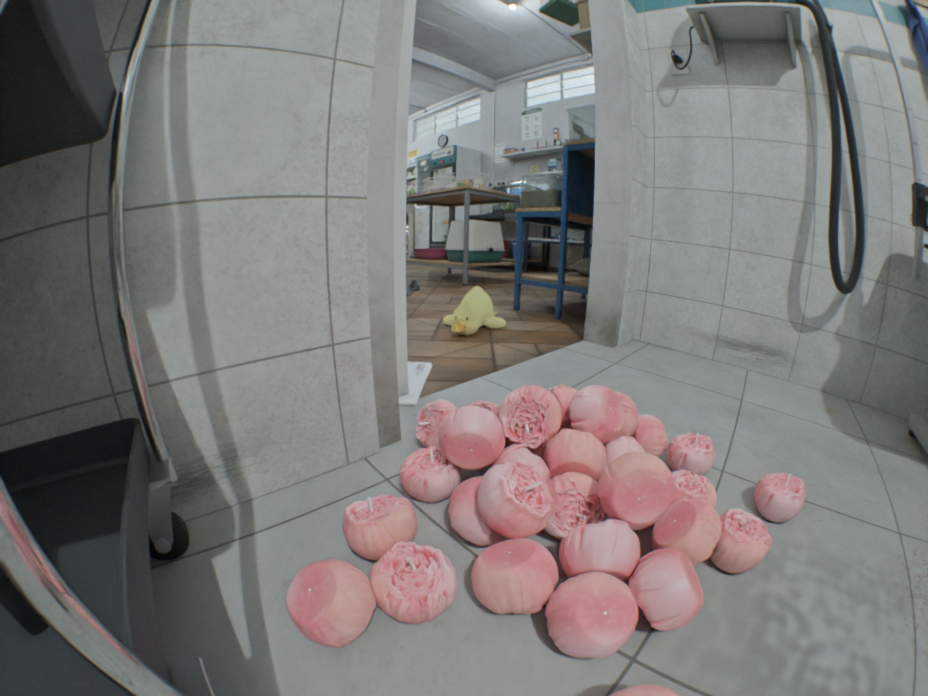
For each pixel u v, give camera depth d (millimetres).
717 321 1031
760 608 226
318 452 476
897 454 381
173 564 268
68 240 188
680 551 265
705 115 865
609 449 445
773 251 832
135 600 100
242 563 304
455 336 1265
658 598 229
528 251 4401
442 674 218
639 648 227
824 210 660
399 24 382
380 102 413
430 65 3564
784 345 859
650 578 246
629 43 855
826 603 188
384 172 454
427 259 3187
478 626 270
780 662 154
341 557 342
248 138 306
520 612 261
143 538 160
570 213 1523
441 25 2829
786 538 309
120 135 173
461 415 426
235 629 221
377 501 375
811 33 430
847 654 111
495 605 261
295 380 430
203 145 273
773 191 779
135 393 247
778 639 180
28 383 171
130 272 254
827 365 745
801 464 455
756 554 262
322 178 387
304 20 287
